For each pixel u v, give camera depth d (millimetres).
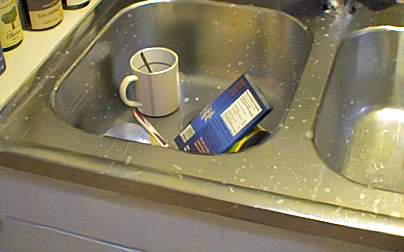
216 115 1023
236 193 777
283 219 760
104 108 1121
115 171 815
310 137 857
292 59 1135
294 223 759
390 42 1079
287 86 1167
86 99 1058
